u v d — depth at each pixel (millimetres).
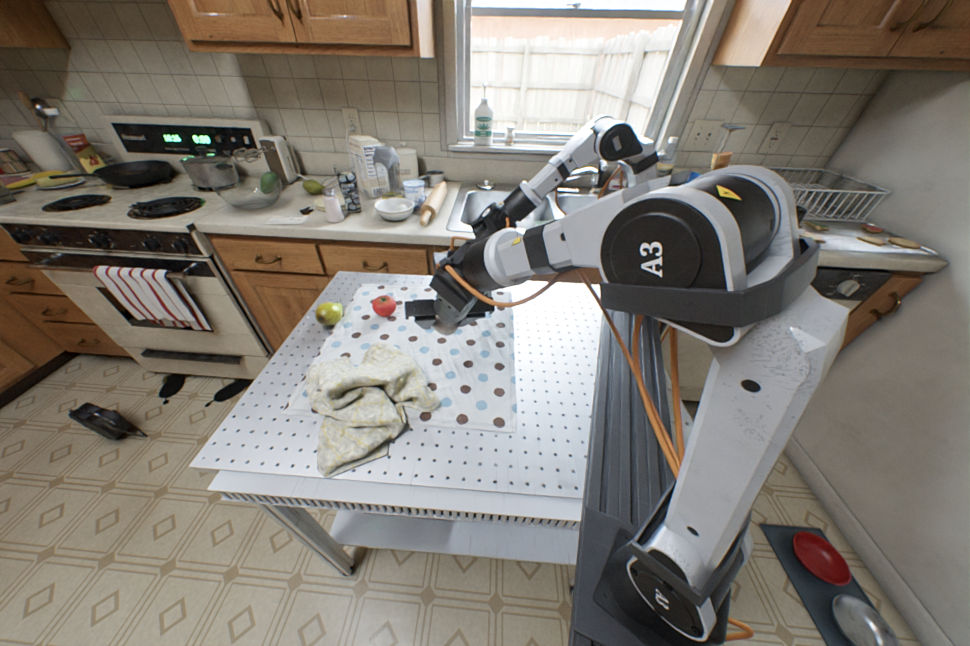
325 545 859
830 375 1279
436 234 1050
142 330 1437
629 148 535
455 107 1318
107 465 1335
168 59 1292
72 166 1532
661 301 155
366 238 1072
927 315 1009
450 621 986
